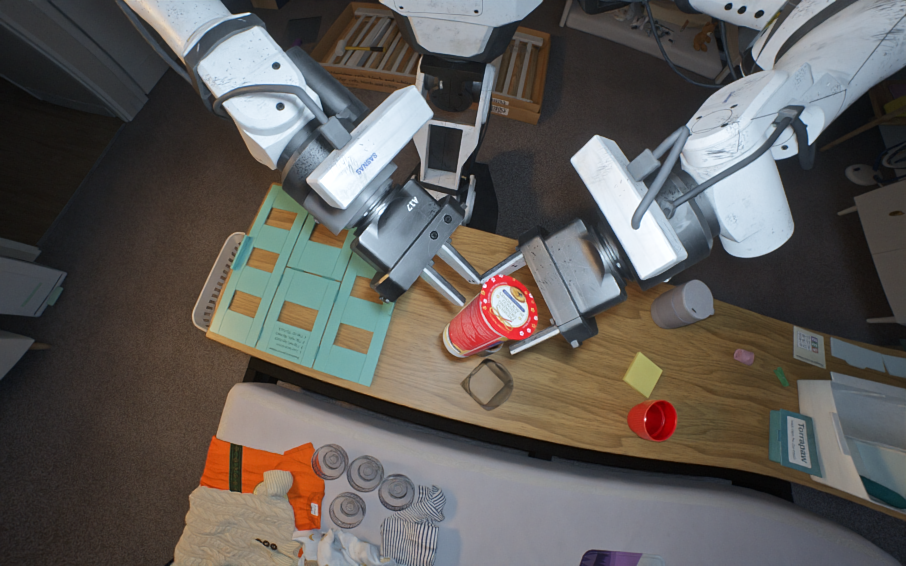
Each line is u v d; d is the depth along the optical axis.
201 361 1.395
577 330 0.288
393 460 0.786
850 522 1.217
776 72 0.191
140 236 1.579
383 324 0.723
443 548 0.720
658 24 2.088
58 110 1.878
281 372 1.054
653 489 0.775
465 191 0.933
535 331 0.732
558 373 0.705
